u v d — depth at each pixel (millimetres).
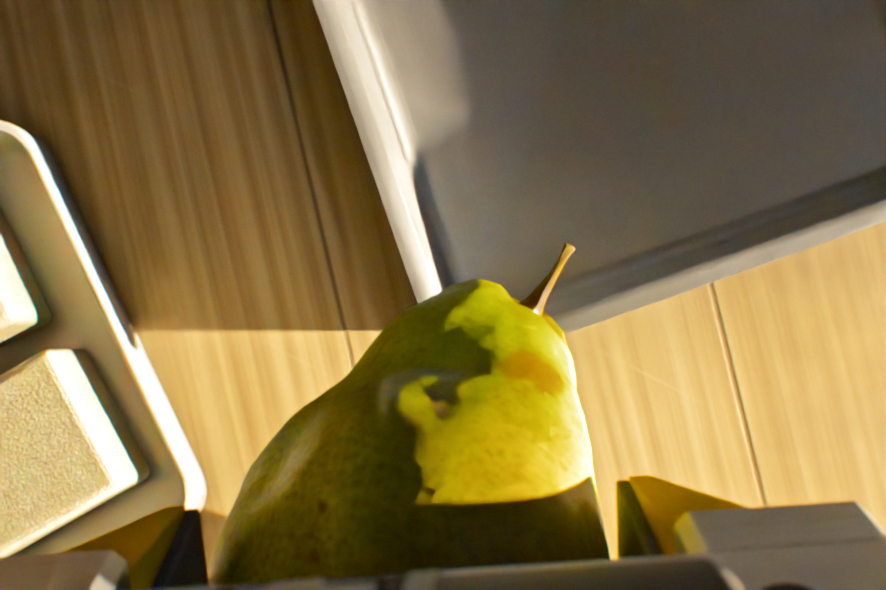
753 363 384
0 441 357
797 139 382
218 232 395
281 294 393
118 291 396
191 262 395
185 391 394
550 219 386
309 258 393
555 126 386
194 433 393
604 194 385
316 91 394
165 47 398
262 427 392
